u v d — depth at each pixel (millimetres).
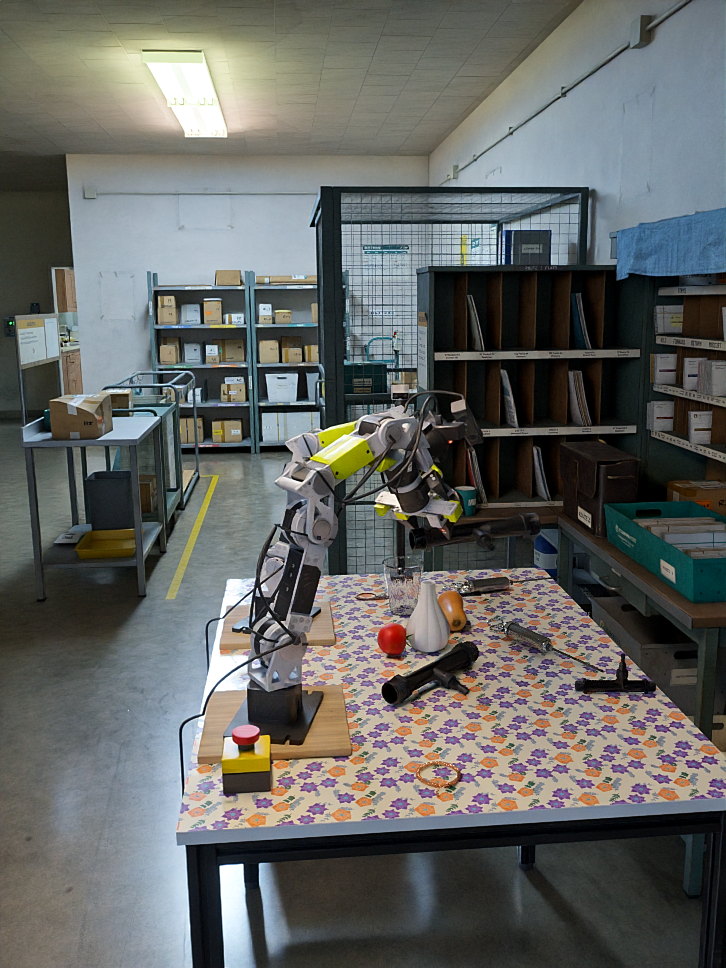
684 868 2342
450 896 2351
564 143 4951
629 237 2934
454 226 8125
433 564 3365
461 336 3317
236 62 5670
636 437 3323
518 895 2352
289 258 9457
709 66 3275
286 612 1435
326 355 4555
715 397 2798
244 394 9280
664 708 1527
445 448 1551
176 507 6880
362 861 2502
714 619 2171
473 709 1531
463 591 2089
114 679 3734
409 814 1219
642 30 3774
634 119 3975
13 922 2269
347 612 2016
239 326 9047
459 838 1242
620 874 2433
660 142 3712
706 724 2230
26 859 2527
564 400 3343
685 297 3080
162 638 4187
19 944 2191
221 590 4878
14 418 12418
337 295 4502
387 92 6526
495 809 1229
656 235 2735
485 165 6845
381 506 1613
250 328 9091
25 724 3341
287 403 9245
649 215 3844
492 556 5471
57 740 3216
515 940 2187
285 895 2362
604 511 2874
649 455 3317
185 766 3026
